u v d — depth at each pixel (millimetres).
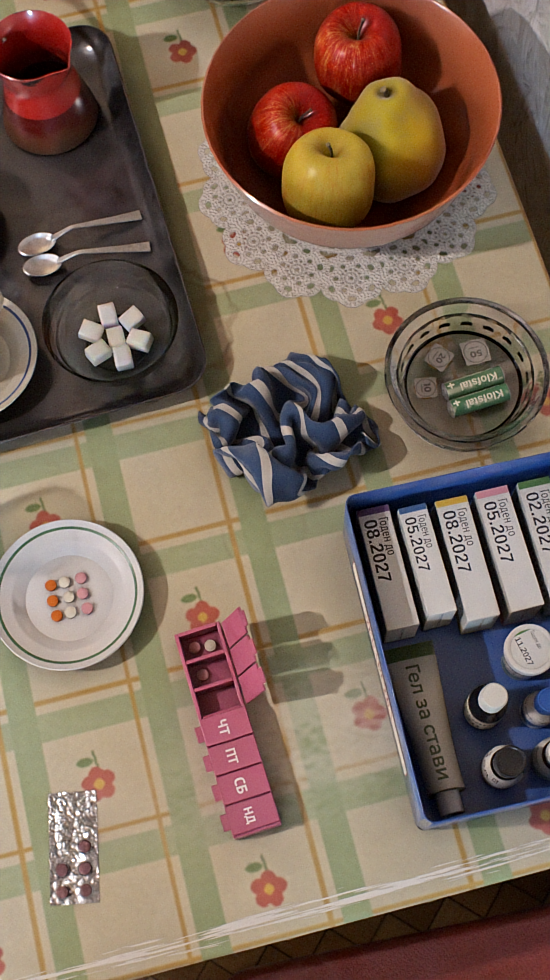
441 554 944
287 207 985
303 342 1026
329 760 915
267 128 999
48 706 936
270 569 964
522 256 1045
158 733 926
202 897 887
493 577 928
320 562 964
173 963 873
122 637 934
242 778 892
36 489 993
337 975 1135
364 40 994
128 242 1061
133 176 1080
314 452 971
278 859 893
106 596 957
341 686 932
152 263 1054
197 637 946
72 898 889
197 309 1040
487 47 1210
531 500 922
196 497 986
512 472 932
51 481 995
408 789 887
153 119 1104
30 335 1016
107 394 1016
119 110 1099
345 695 930
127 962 874
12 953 879
